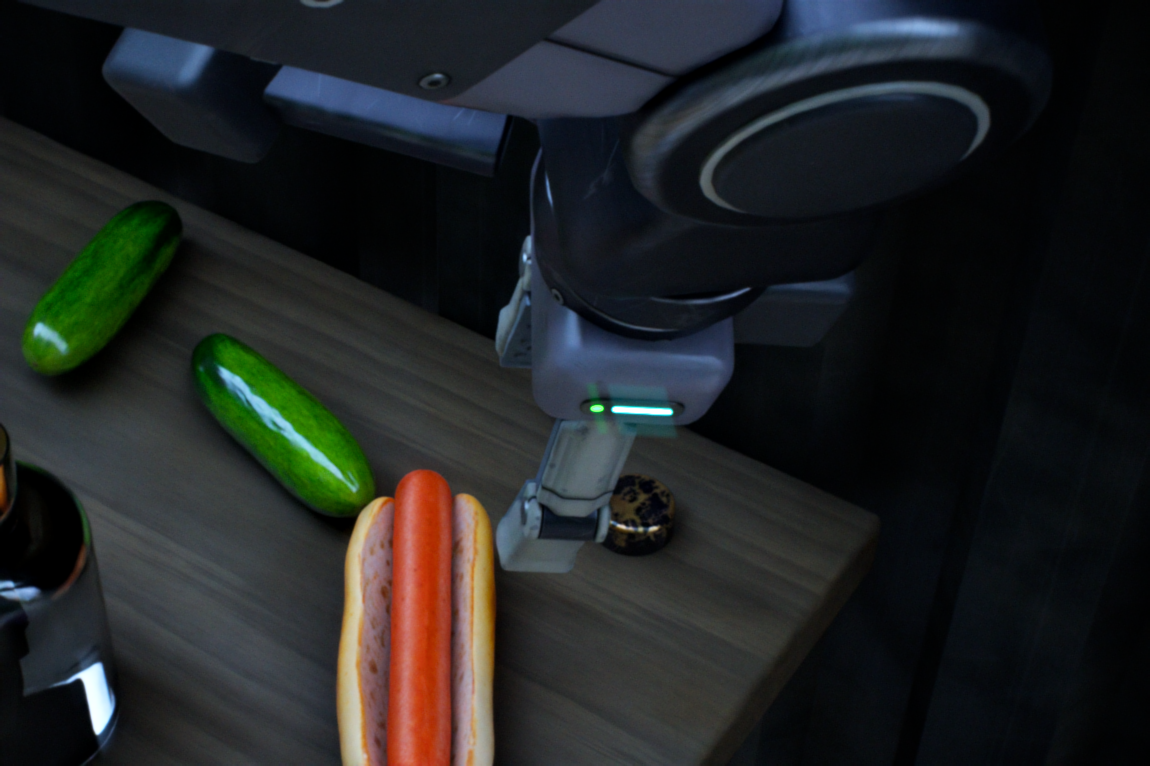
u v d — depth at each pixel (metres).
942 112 0.286
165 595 0.743
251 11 0.246
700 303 0.368
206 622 0.735
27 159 0.905
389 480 0.780
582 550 0.757
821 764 0.915
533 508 0.456
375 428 0.798
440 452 0.789
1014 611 0.764
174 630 0.733
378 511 0.722
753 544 0.759
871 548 0.770
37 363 0.793
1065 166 0.639
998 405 0.717
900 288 0.727
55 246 0.867
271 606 0.740
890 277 0.724
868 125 0.285
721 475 0.781
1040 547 0.738
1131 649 0.768
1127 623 0.754
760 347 0.756
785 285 0.394
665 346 0.391
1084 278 0.658
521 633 0.732
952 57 0.276
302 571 0.751
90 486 0.778
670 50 0.272
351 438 0.757
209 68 0.365
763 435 0.783
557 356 0.391
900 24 0.272
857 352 0.745
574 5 0.256
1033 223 0.673
